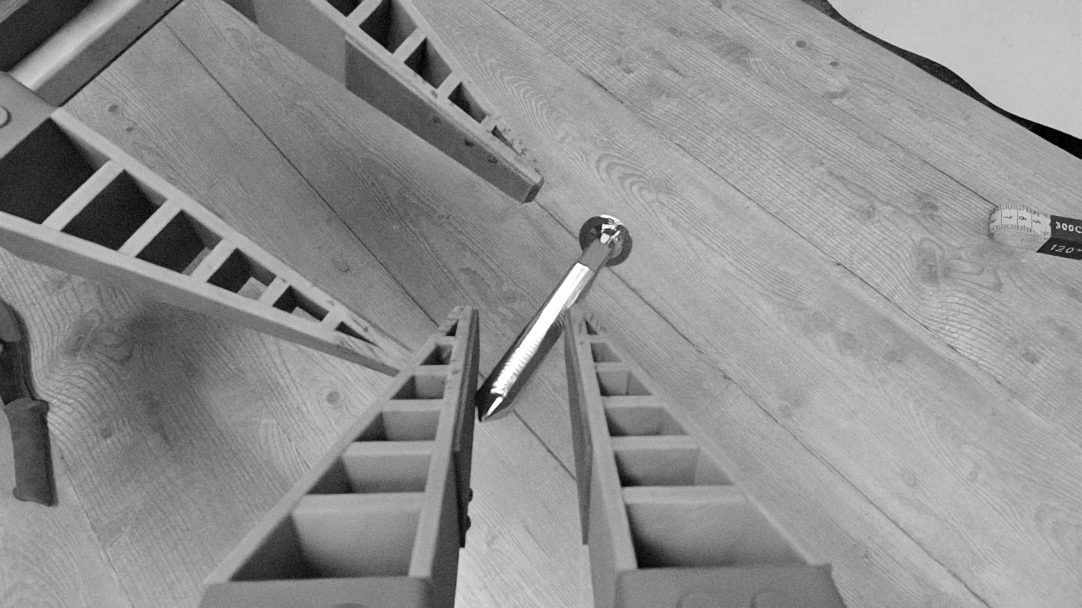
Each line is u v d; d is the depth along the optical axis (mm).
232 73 678
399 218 577
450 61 158
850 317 505
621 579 80
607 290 530
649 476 105
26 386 522
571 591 427
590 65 651
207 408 504
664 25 671
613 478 96
